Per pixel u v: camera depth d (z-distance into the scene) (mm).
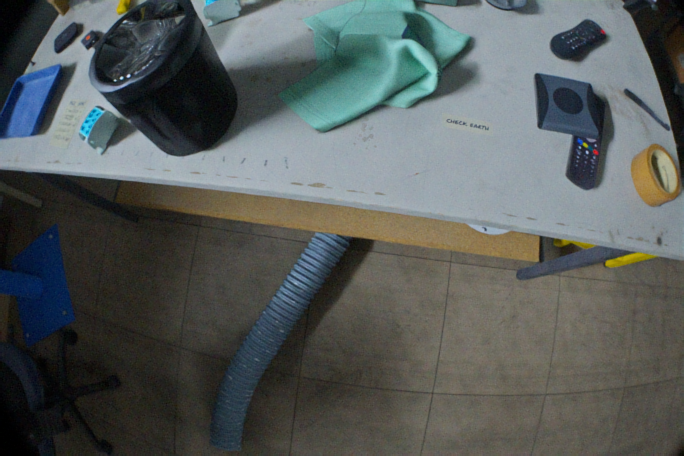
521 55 511
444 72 499
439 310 1156
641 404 1037
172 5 312
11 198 1266
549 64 509
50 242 1196
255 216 1033
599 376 1082
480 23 526
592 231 445
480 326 1142
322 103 479
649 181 419
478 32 521
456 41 496
